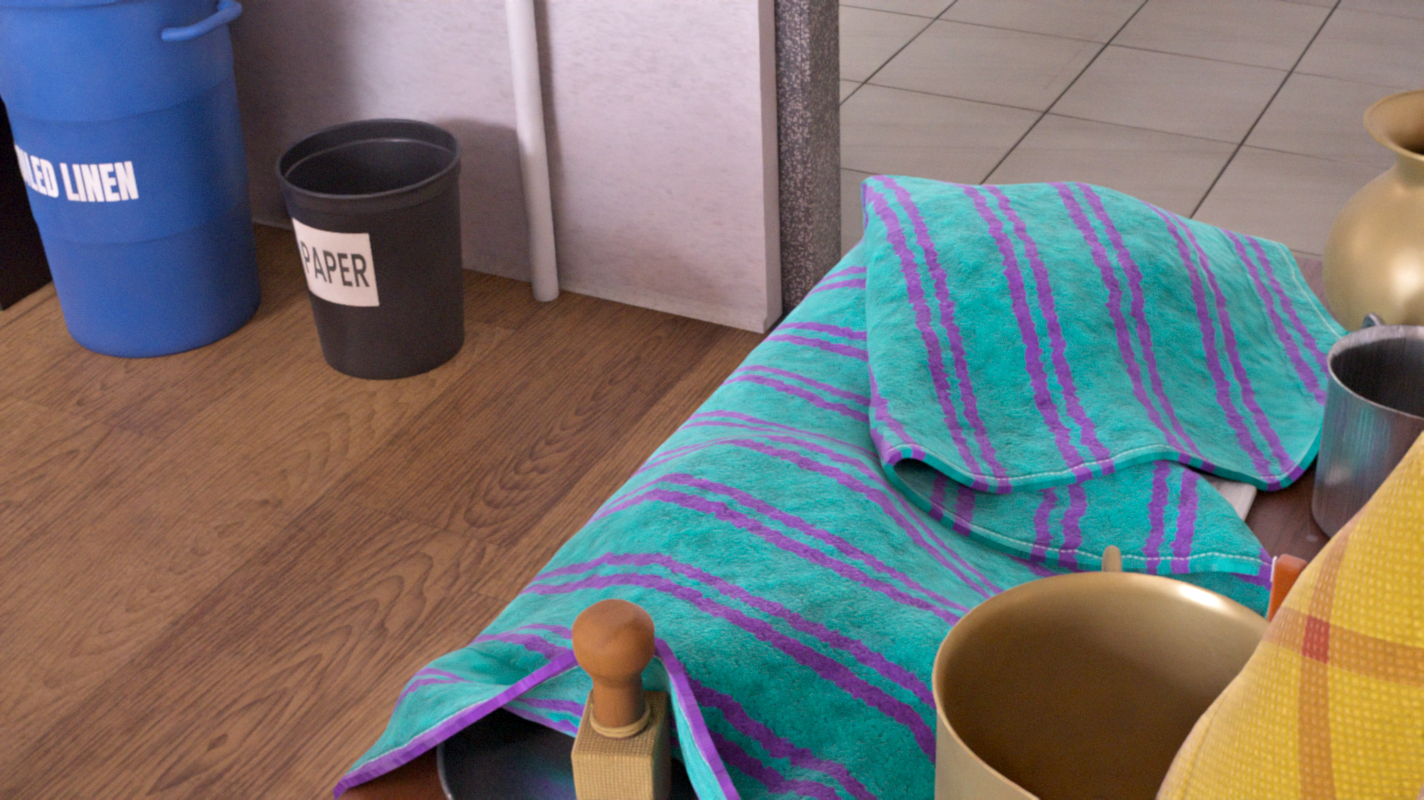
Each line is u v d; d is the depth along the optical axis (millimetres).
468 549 2217
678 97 2490
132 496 2331
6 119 2658
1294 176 2921
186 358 2598
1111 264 1008
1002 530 876
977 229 1026
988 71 3290
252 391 2521
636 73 2502
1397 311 944
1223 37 3377
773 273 2580
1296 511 900
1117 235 1032
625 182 2592
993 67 3304
